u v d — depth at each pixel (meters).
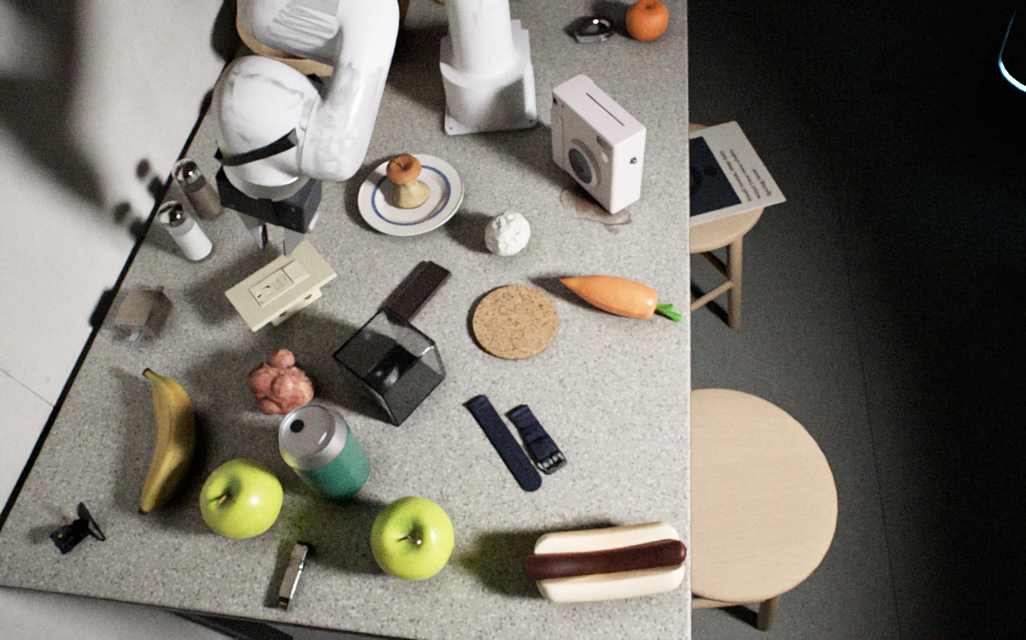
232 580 0.708
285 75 0.556
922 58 2.080
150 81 0.980
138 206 0.972
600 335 0.822
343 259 0.913
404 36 1.146
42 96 0.798
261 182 0.603
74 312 0.867
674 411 0.764
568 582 0.640
